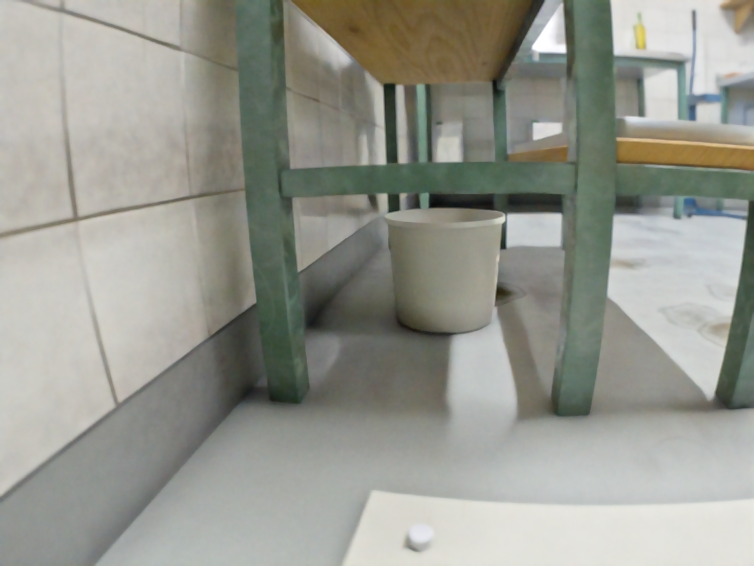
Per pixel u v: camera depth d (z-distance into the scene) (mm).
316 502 341
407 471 378
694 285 869
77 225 272
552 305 802
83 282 277
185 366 400
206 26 412
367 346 664
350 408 492
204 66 418
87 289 284
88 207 280
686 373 498
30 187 228
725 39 2112
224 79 461
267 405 501
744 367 388
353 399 511
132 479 312
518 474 361
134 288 333
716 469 319
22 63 208
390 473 377
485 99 2555
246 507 333
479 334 688
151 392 347
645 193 374
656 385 480
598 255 394
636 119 387
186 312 409
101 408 289
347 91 1013
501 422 445
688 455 346
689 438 370
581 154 373
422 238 654
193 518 316
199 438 417
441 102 2612
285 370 494
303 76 714
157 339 363
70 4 236
